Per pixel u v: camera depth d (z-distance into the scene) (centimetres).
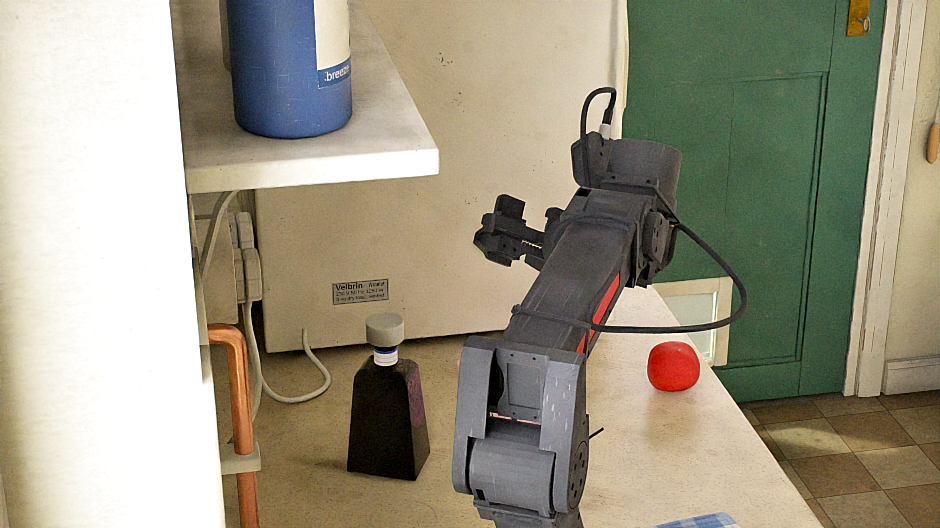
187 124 110.1
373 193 187.6
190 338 95.5
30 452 96.5
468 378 109.4
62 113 88.1
